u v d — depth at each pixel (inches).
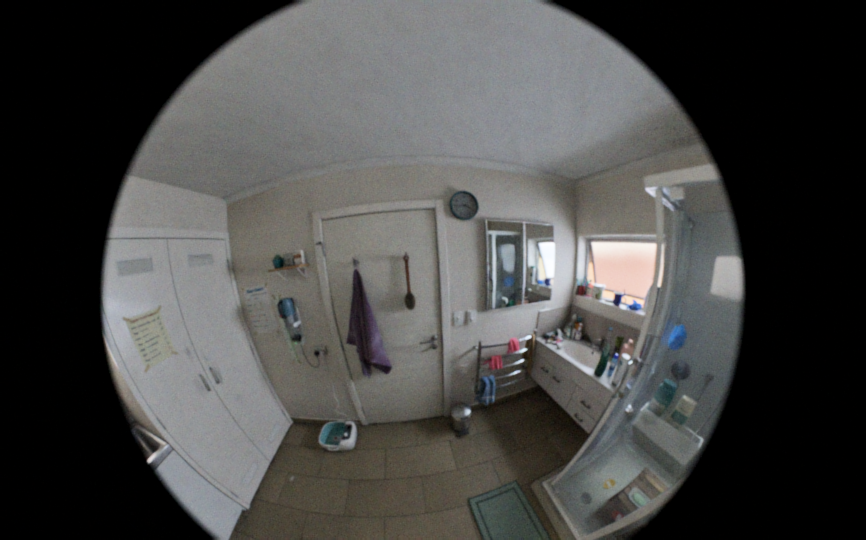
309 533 18.02
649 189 10.51
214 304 32.02
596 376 33.63
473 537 19.96
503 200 46.80
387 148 34.69
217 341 31.50
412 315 51.64
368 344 45.41
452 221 46.63
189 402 18.16
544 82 12.81
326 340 49.83
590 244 51.38
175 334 18.92
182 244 21.24
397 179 42.01
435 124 26.87
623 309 36.53
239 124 13.57
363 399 56.93
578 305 56.02
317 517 22.98
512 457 40.88
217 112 9.11
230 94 7.91
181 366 18.88
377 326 47.63
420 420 62.23
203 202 25.71
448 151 37.87
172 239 18.24
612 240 41.24
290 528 17.58
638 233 28.74
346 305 48.39
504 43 8.30
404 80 15.47
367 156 37.02
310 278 45.00
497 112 22.03
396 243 46.32
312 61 9.14
